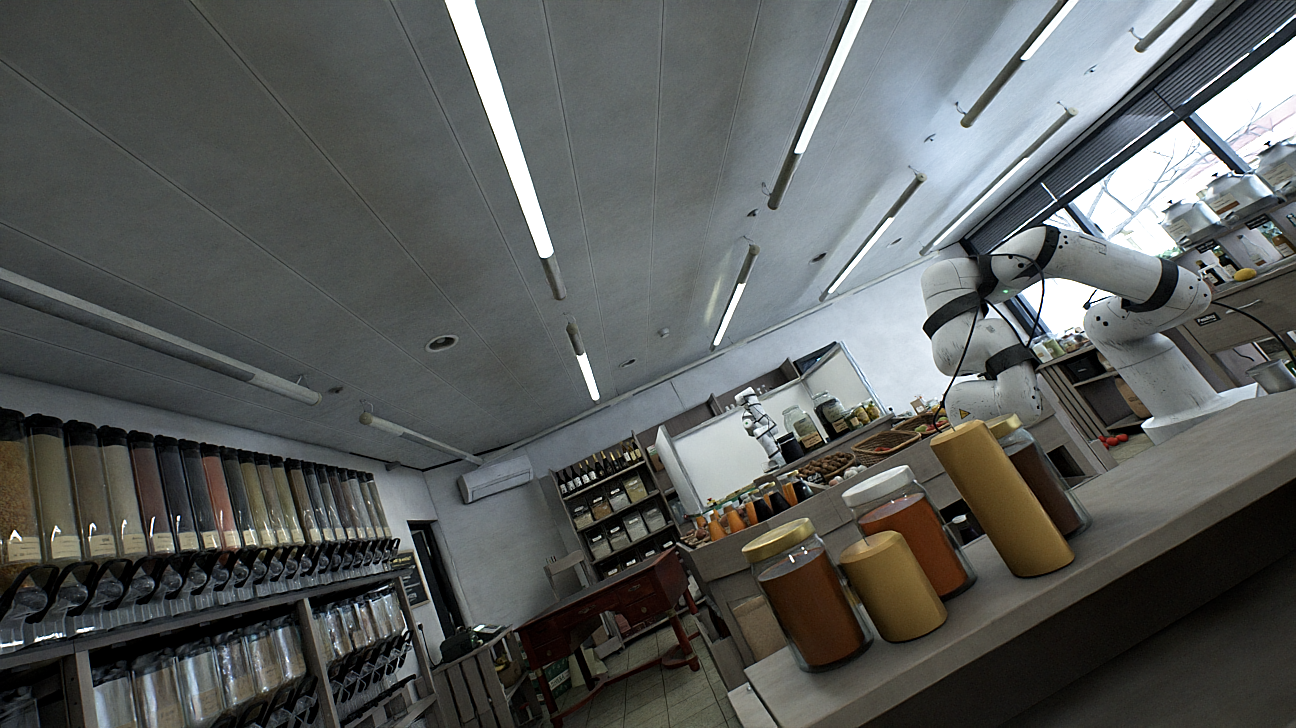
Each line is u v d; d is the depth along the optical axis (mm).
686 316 4881
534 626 3976
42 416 1704
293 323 2407
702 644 4186
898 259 6607
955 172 4584
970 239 7027
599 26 1719
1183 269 763
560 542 6041
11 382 1952
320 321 2483
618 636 5374
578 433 6447
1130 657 514
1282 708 382
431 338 3111
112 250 1678
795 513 2149
